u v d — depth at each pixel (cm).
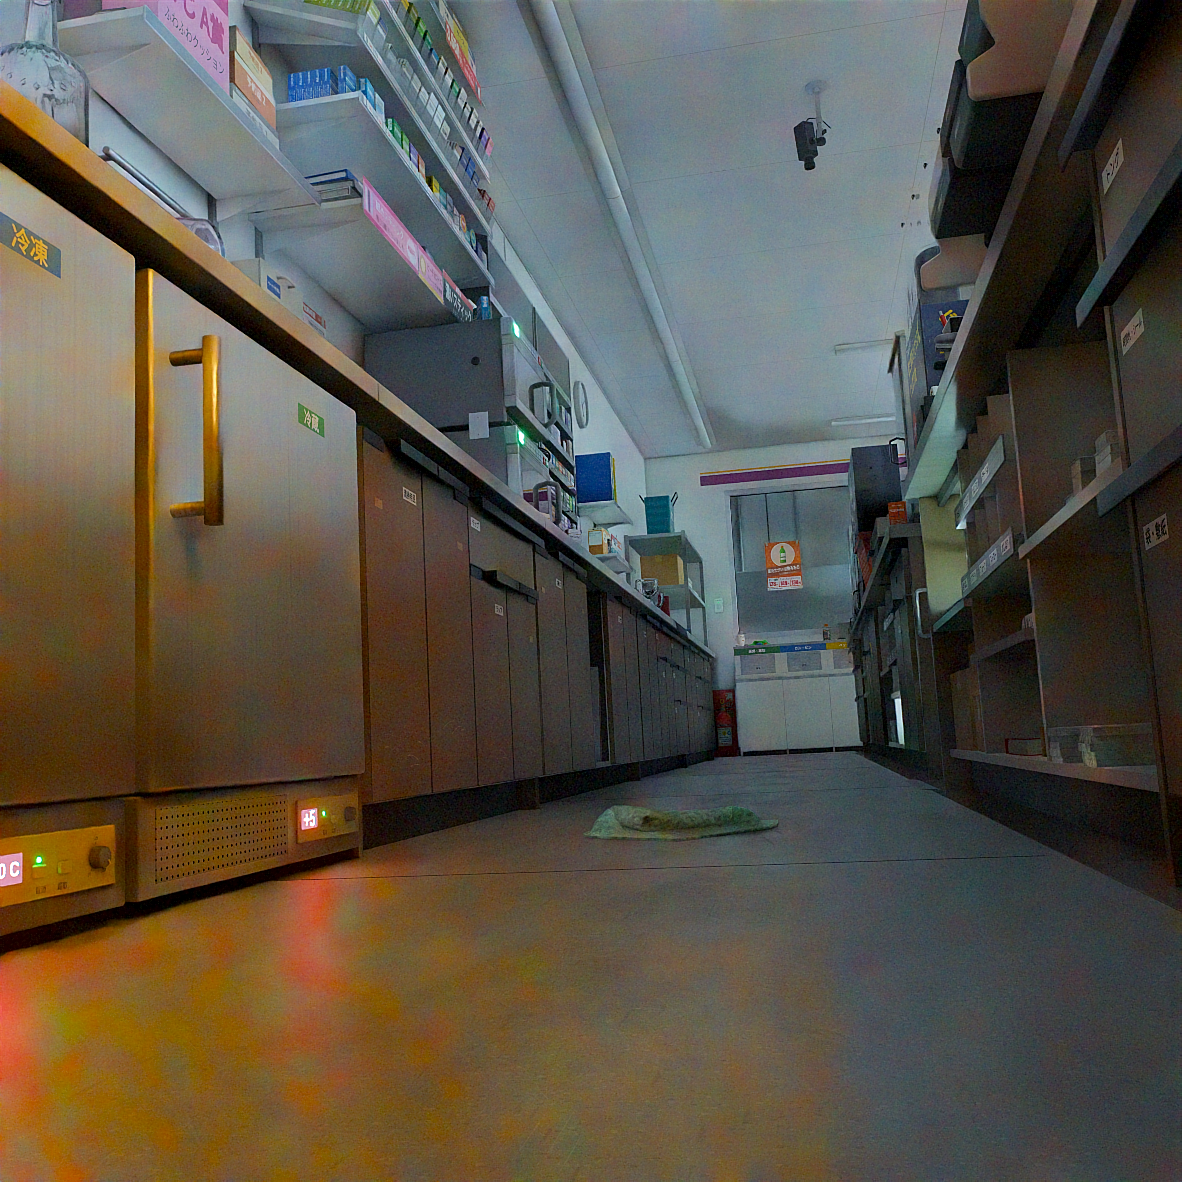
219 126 236.8
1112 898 100.3
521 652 284.0
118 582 117.8
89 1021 72.7
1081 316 108.8
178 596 128.9
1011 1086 50.0
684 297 649.7
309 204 282.9
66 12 218.0
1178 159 79.8
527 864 156.5
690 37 409.5
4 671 100.1
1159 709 105.1
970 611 243.8
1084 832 160.3
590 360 747.8
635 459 959.2
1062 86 108.6
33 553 105.1
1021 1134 44.1
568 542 334.3
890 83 445.4
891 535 357.5
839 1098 49.6
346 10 287.8
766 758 796.9
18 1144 49.2
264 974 85.6
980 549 208.1
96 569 114.3
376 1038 64.4
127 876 120.3
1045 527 150.4
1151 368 99.9
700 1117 48.0
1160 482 99.8
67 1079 59.2
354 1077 56.8
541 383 376.1
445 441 222.9
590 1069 56.0
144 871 121.0
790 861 143.0
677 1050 58.6
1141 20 91.9
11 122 102.3
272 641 150.8
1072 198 131.5
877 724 567.6
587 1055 58.6
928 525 295.3
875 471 559.9
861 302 671.6
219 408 129.3
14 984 87.0
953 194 140.1
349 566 178.4
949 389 203.5
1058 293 151.9
